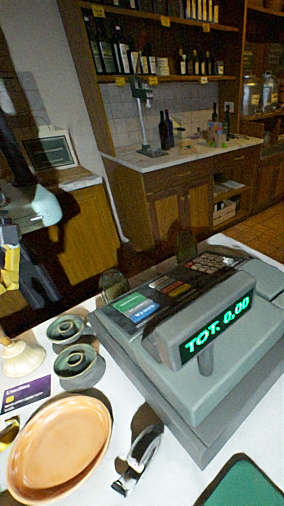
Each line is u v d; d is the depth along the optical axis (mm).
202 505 367
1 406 481
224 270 549
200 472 410
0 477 399
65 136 1537
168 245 2220
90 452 421
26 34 1429
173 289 513
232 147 2188
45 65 1545
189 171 1987
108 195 2223
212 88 2456
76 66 1620
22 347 521
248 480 394
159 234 2074
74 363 520
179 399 332
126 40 1690
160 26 1882
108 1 1458
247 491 386
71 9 1381
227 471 399
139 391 490
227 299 273
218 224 2705
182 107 2322
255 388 412
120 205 2211
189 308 260
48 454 416
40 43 1485
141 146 1975
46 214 736
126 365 439
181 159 1862
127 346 422
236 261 578
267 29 2588
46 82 1584
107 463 417
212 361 335
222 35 2229
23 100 1540
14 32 1394
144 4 1590
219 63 2198
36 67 1521
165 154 1914
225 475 394
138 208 1992
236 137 2425
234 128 2595
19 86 1500
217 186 2649
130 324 436
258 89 2465
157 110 2167
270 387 503
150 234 2065
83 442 431
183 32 2019
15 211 681
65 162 1601
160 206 1953
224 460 424
